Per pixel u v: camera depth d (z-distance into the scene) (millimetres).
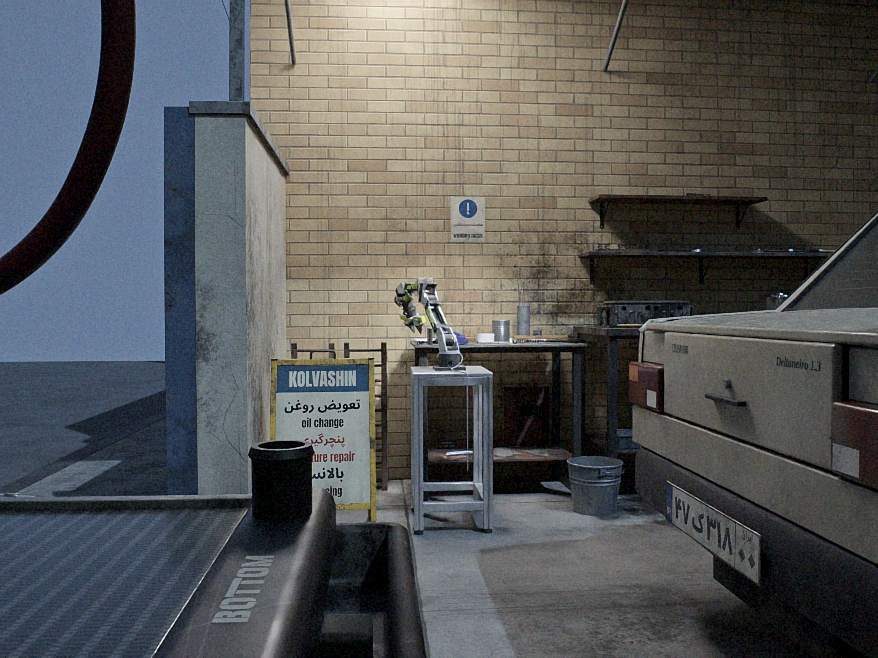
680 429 2096
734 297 4449
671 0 4387
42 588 270
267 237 3516
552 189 4347
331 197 4244
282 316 4067
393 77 4261
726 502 1744
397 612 308
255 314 3158
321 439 3123
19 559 302
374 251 4269
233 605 235
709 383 1917
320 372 3201
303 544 302
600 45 4356
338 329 4261
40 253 328
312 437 3121
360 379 3211
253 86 4198
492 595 2530
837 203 4494
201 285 2923
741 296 4453
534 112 4331
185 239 2915
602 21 4355
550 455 3909
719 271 4439
